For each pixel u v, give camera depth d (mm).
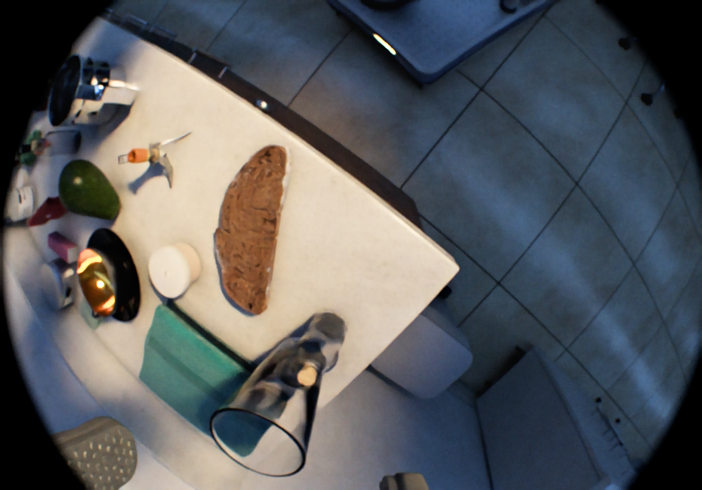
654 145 927
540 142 1052
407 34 783
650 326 1154
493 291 1235
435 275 324
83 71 221
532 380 1037
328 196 317
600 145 999
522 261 1186
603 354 1235
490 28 736
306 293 348
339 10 875
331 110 1134
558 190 1088
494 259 1201
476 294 1248
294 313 357
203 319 379
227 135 313
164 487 332
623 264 1110
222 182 328
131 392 417
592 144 1007
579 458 594
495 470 851
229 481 413
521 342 1277
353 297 342
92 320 430
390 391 991
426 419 973
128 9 1047
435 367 890
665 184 961
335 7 886
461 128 1088
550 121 1019
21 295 337
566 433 711
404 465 727
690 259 1012
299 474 534
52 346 344
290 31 1055
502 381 1200
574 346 1247
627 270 1112
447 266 320
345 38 1044
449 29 759
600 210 1073
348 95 1110
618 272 1124
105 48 293
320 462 593
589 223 1097
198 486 366
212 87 299
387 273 330
